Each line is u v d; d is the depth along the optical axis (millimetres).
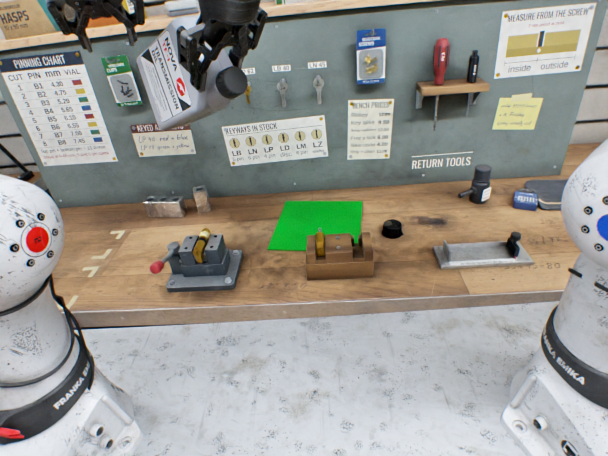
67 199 1064
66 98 902
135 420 521
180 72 587
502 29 789
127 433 495
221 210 983
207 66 517
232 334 634
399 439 467
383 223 824
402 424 483
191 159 983
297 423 497
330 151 958
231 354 600
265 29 808
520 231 792
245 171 997
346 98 884
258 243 846
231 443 483
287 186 1018
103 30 807
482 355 554
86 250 888
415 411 495
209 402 534
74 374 427
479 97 871
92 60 853
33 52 846
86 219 1013
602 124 1082
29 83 884
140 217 993
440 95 872
